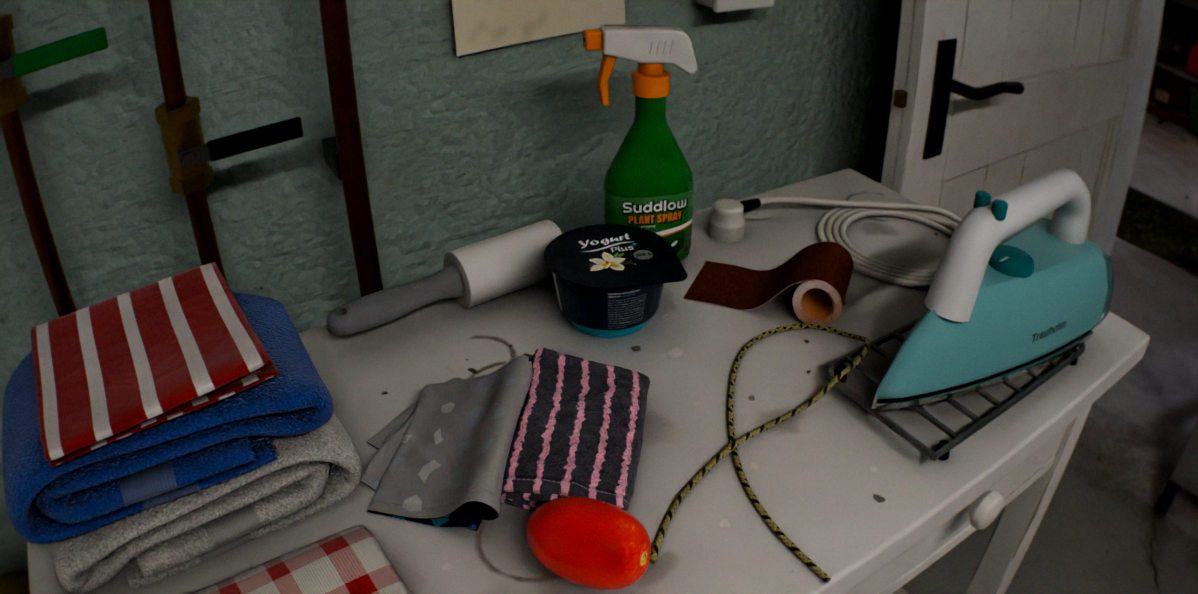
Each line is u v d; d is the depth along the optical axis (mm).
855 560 474
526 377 557
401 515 511
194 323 494
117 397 424
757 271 767
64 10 542
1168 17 4502
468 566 480
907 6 858
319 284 796
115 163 629
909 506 509
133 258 675
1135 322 2223
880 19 1038
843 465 547
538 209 896
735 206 809
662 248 683
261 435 469
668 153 726
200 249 642
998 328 567
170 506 450
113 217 650
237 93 665
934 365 560
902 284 741
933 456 529
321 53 691
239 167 697
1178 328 2185
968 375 573
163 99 629
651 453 564
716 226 813
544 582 470
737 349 665
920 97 901
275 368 463
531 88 822
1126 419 1841
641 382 588
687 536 499
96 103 596
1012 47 1007
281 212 740
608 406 561
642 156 723
